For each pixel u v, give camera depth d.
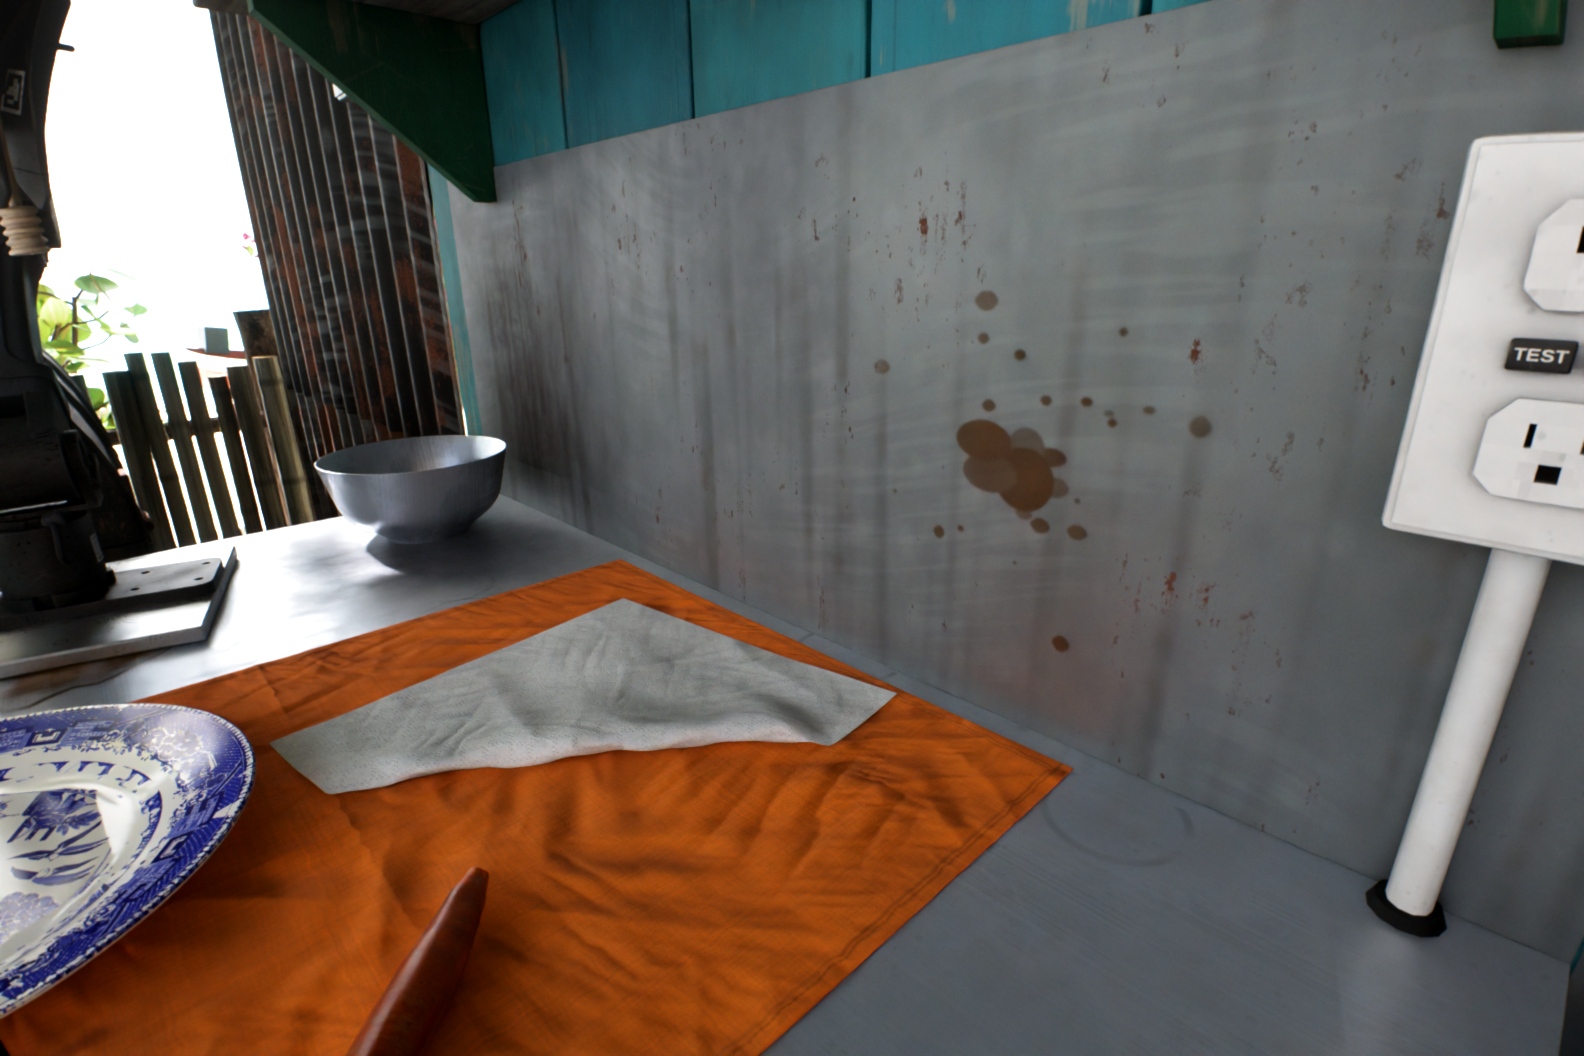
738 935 0.292
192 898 0.307
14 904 0.291
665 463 0.624
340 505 0.686
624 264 0.599
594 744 0.390
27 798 0.354
